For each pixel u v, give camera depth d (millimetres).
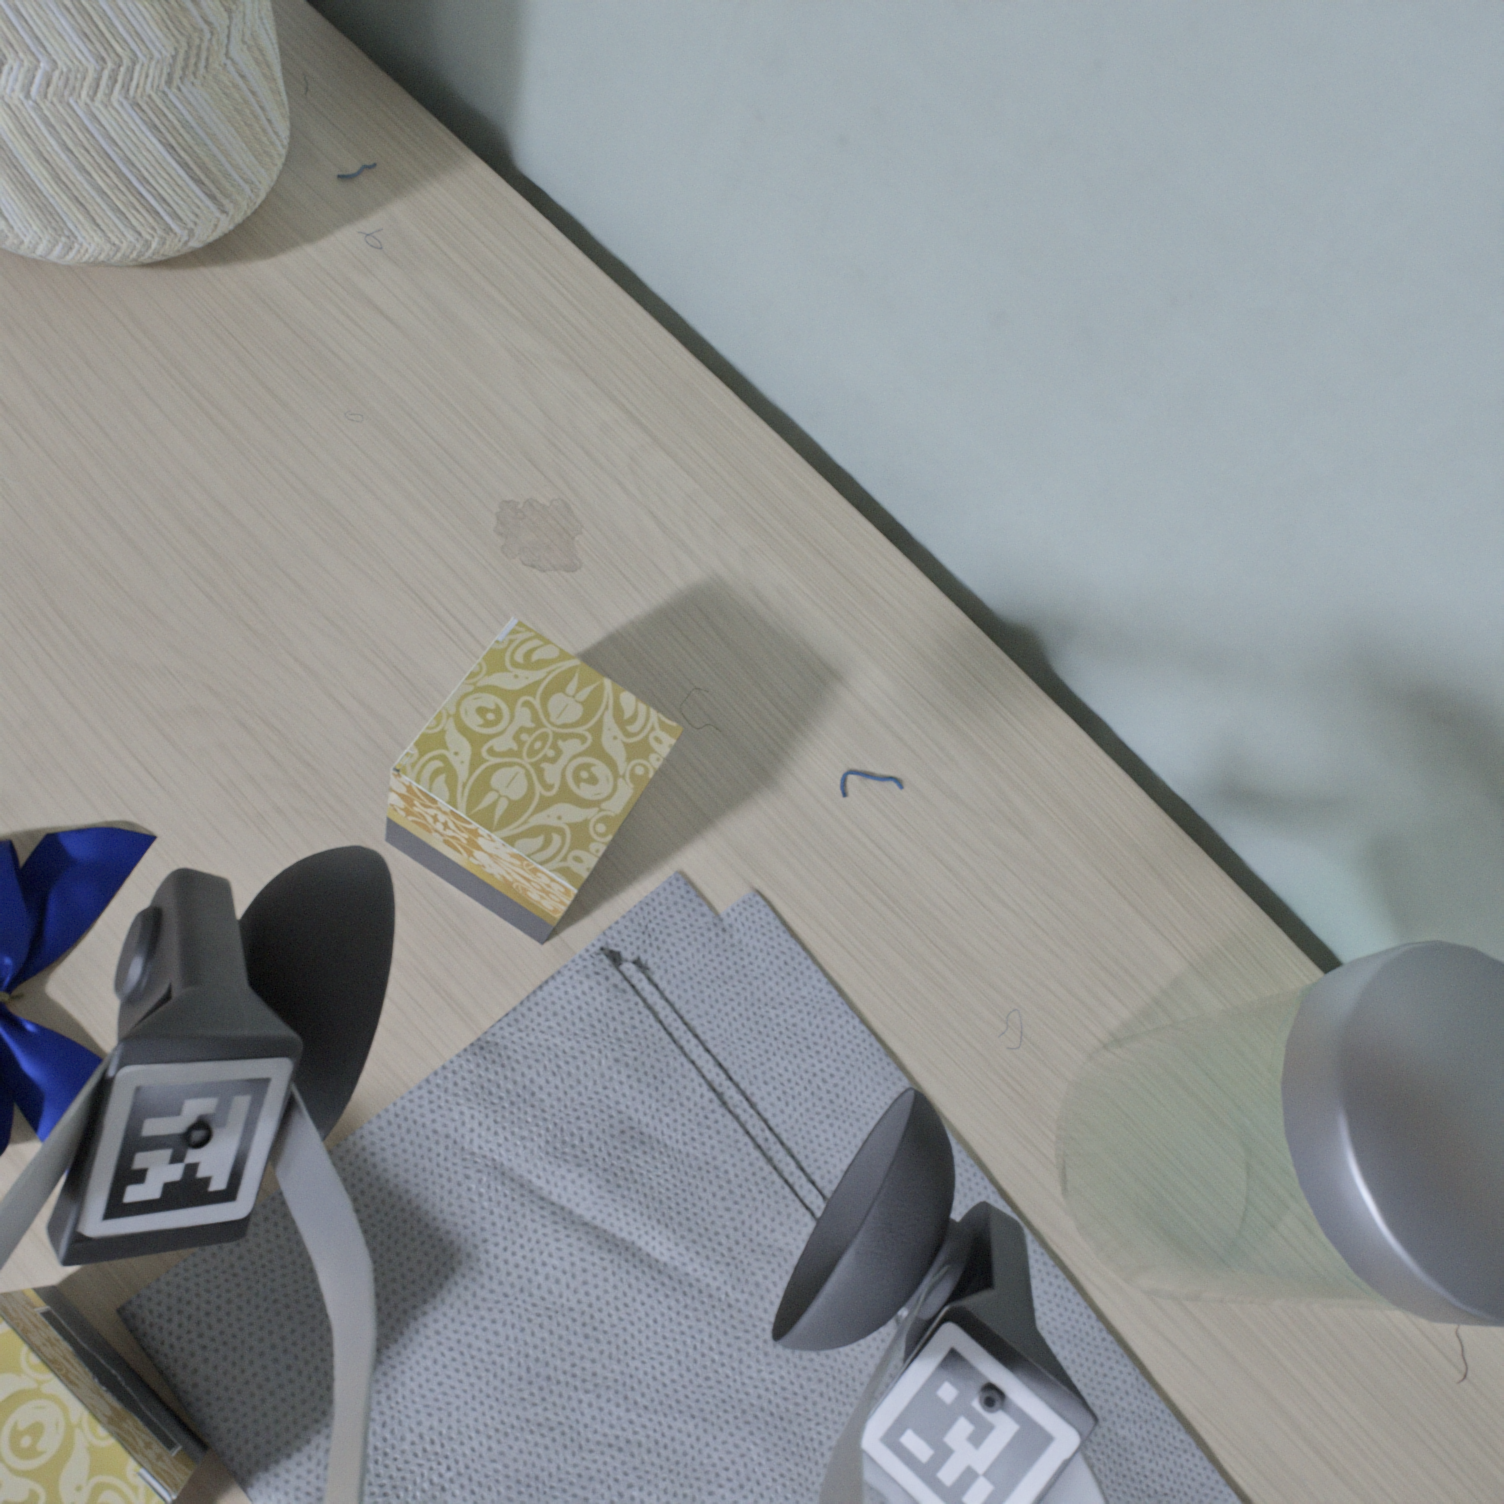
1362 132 231
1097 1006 333
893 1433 122
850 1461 104
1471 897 327
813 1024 306
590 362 380
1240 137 249
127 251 322
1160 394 303
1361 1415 303
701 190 372
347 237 375
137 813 285
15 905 262
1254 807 367
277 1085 109
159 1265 247
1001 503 366
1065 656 387
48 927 265
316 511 331
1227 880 363
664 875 315
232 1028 105
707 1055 295
